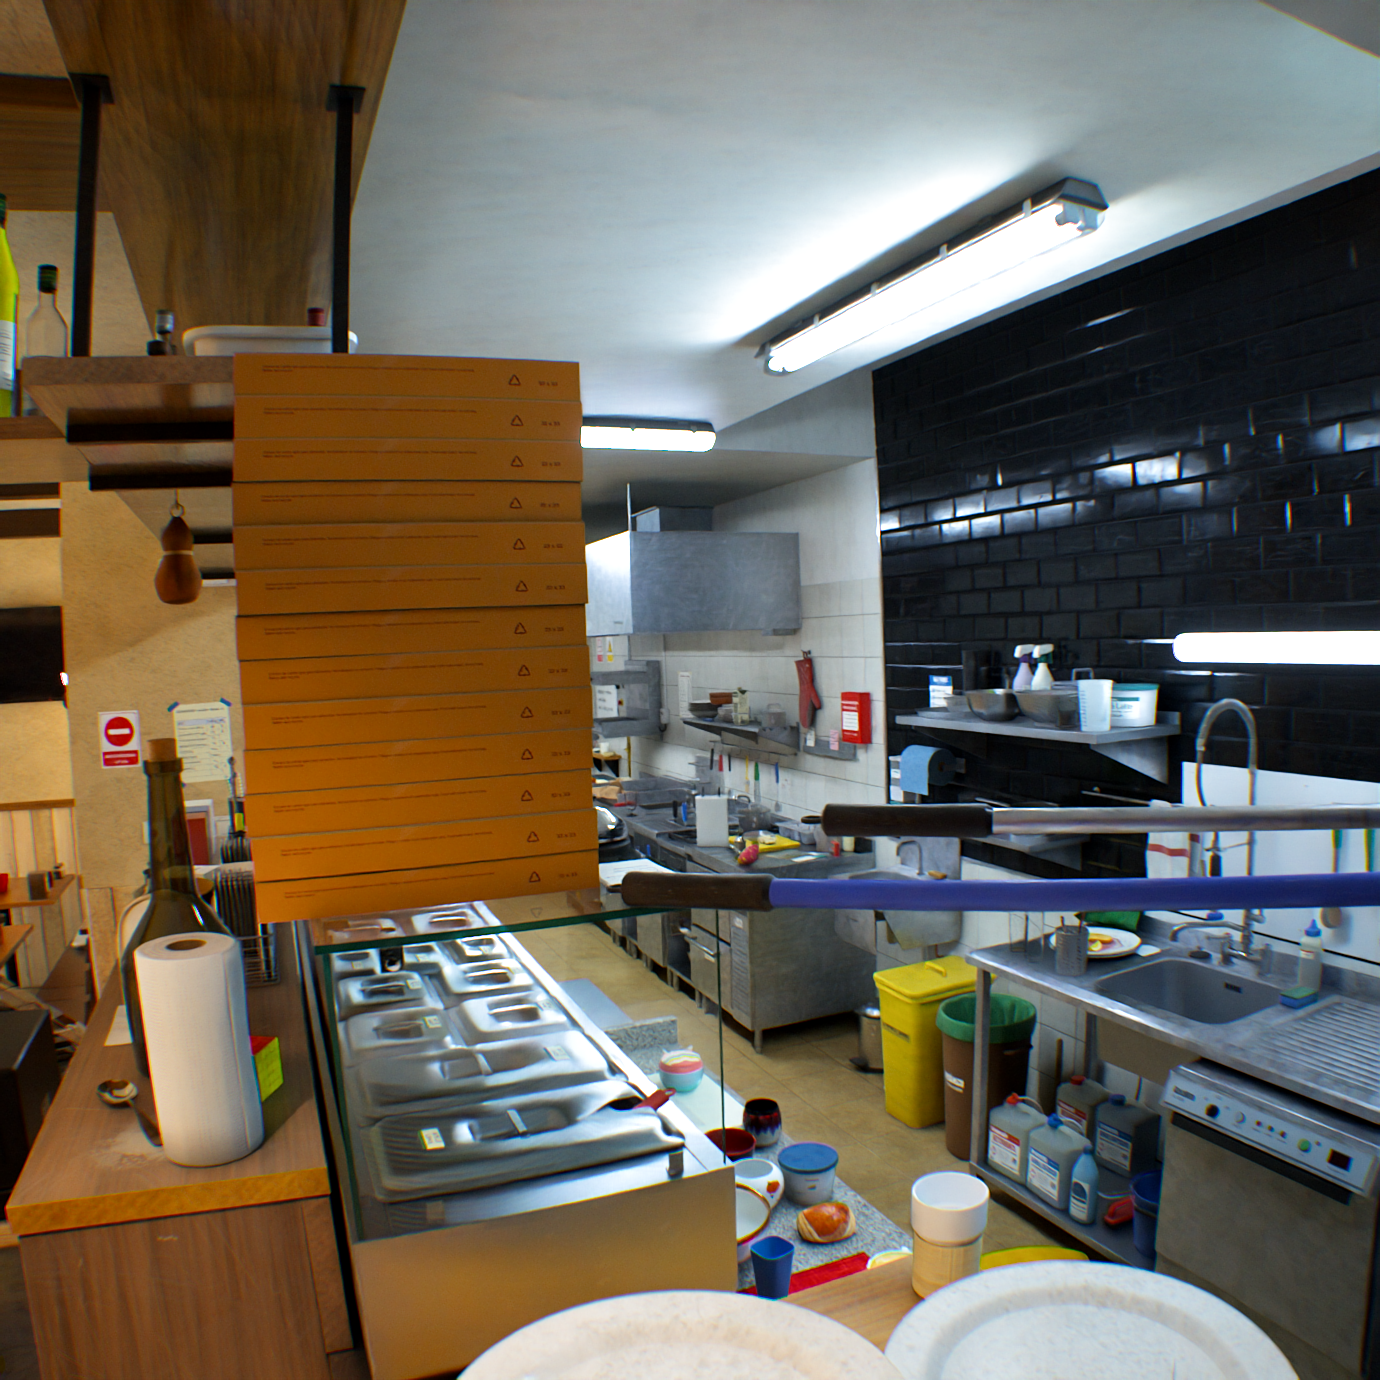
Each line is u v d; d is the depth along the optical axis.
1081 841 3.539
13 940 4.062
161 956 0.954
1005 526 3.910
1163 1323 0.718
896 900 0.808
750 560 5.314
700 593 5.211
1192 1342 0.691
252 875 1.709
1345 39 0.876
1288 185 1.634
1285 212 2.596
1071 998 2.826
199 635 3.716
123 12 1.006
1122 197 1.746
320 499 0.908
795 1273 1.628
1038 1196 3.039
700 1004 5.356
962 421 4.106
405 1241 0.859
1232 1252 2.137
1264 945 2.749
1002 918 4.032
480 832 0.971
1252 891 0.676
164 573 1.525
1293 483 2.689
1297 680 2.724
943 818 0.868
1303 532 2.677
